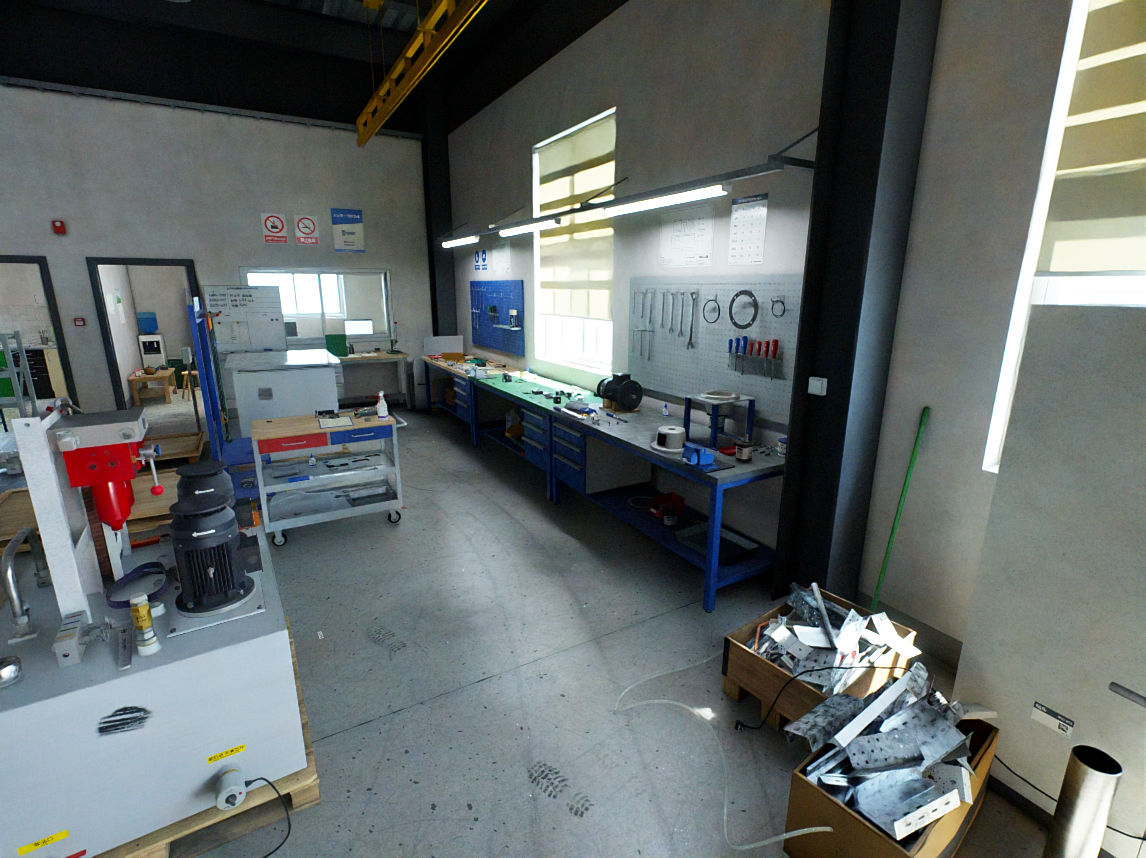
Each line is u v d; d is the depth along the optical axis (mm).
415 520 4474
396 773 2154
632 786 2102
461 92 7455
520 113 6053
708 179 3154
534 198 6046
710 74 3656
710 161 3749
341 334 7927
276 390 5479
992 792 2083
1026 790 1979
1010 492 1909
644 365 4626
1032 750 1947
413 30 7512
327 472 4217
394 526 4361
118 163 6640
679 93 3924
